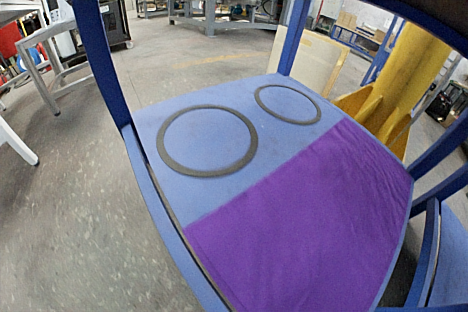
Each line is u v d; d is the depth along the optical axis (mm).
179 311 265
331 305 169
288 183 315
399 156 597
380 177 348
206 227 246
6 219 251
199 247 224
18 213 287
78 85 633
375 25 3394
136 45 1473
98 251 314
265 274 205
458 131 202
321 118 486
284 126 433
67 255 278
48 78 980
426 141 912
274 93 549
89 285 250
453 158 852
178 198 274
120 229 367
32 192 353
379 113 608
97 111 675
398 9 218
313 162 358
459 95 1169
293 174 331
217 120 419
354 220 268
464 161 886
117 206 407
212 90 517
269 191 300
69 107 686
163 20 3068
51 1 335
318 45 703
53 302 181
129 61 1126
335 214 276
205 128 395
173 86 859
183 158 331
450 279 139
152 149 337
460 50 132
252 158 350
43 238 278
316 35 815
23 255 217
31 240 257
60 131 562
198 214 260
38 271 213
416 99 456
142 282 293
